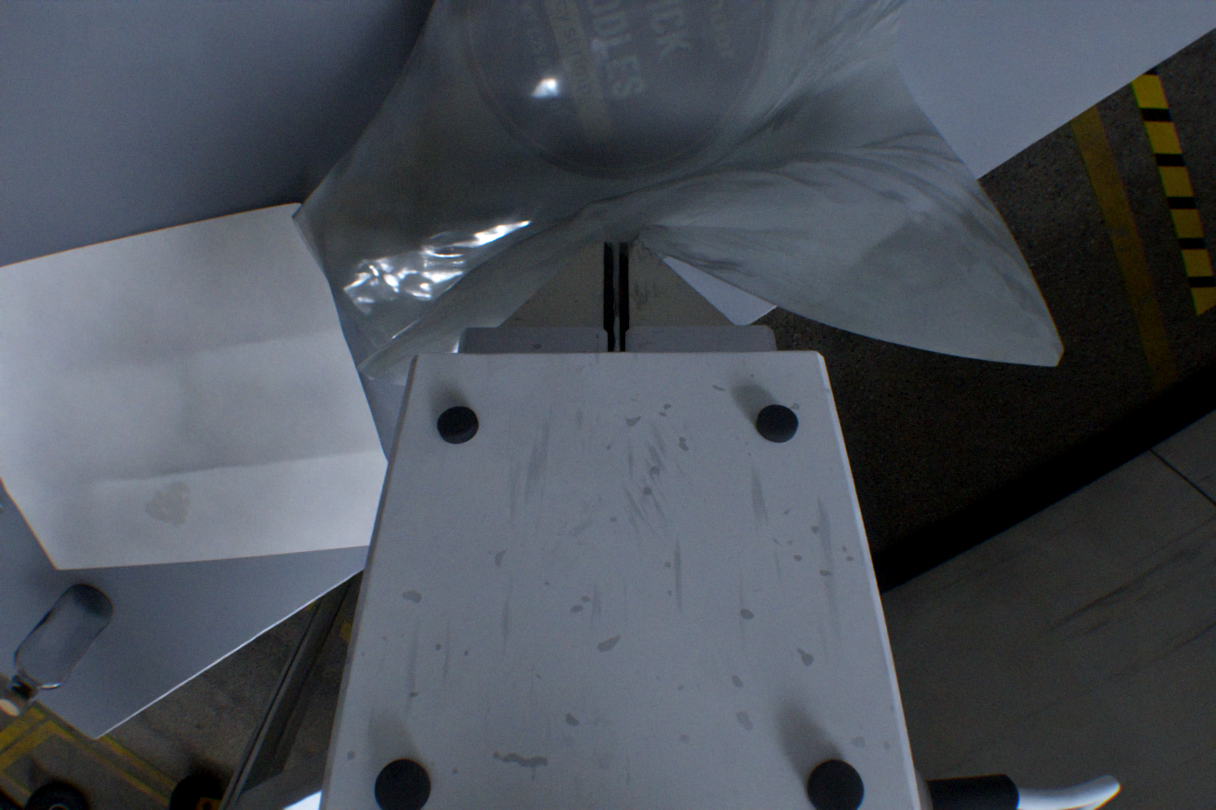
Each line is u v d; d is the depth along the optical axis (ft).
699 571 0.282
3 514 1.369
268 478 1.314
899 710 0.250
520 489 0.307
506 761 0.240
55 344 1.168
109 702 1.685
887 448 4.153
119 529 1.383
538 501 0.303
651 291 0.463
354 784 0.235
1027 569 3.779
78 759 5.903
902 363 3.869
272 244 1.088
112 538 1.395
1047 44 0.939
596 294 0.462
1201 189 3.338
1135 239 3.488
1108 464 3.898
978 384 3.937
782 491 0.304
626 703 0.252
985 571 3.953
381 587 0.280
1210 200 3.366
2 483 1.327
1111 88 0.966
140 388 1.215
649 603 0.275
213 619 1.515
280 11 0.918
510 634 0.268
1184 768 2.524
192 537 1.391
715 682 0.256
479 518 0.299
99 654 1.588
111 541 1.400
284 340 1.168
